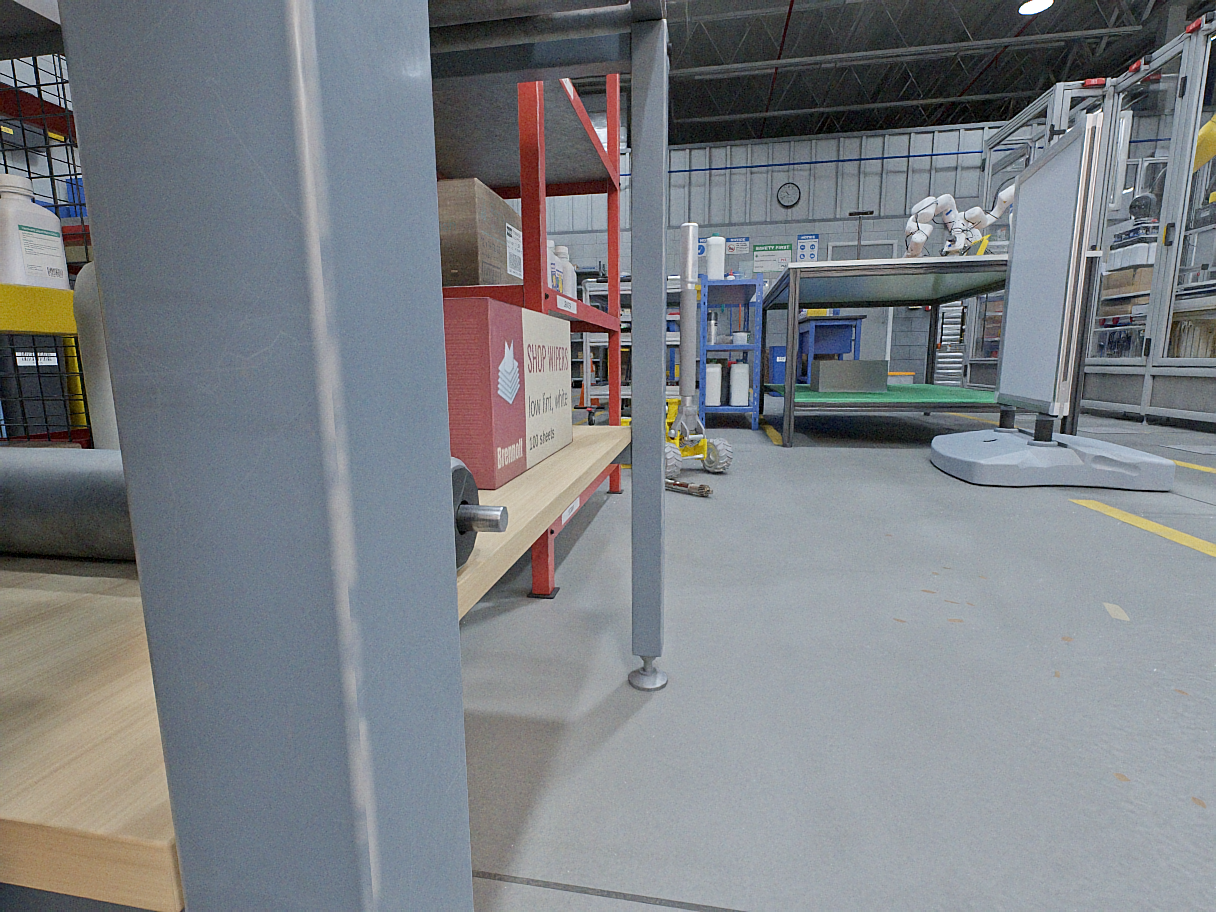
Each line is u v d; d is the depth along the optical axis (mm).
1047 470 1943
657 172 672
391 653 101
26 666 166
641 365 710
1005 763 627
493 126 1380
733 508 1711
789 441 2872
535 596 1075
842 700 745
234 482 90
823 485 2011
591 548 1358
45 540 243
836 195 8491
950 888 480
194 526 92
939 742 662
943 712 718
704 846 523
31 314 738
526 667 832
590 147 1521
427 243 111
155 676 99
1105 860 505
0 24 910
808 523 1548
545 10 671
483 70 693
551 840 531
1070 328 1846
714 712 722
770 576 1173
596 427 751
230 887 103
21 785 119
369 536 94
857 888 480
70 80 84
